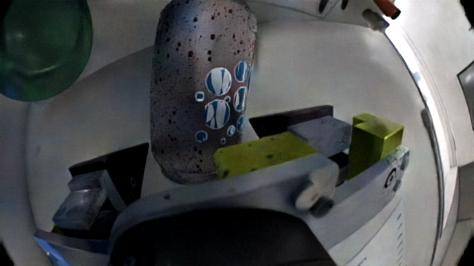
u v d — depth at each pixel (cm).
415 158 31.9
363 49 41.3
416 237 23.4
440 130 74.1
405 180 28.9
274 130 8.0
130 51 26.1
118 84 26.7
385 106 34.8
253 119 11.1
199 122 8.5
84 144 22.4
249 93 29.2
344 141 5.6
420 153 33.2
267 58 32.3
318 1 29.2
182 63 7.4
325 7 31.7
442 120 63.8
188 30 6.9
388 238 23.1
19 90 8.5
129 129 24.7
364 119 5.6
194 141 8.8
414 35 65.8
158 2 19.5
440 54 45.3
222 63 7.8
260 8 29.0
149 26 23.2
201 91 8.0
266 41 34.0
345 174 6.0
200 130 8.7
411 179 29.4
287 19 34.6
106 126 24.1
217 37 7.2
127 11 18.0
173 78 7.8
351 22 40.6
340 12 34.8
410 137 33.9
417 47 68.5
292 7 30.2
